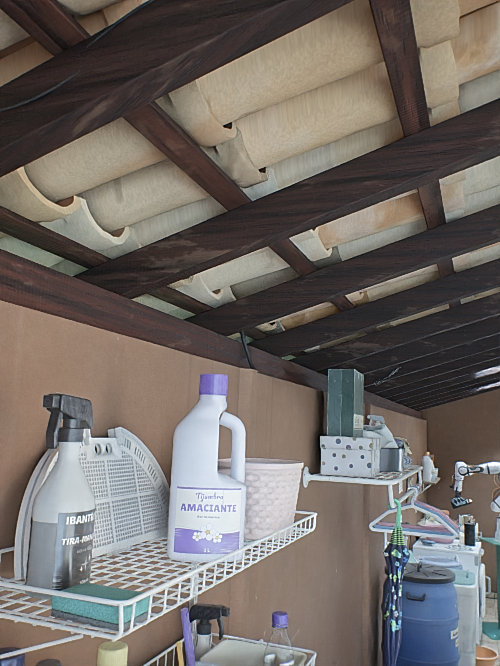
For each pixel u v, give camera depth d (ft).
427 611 11.374
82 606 2.133
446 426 24.106
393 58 2.833
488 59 3.178
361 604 10.877
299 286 5.490
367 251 5.597
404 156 3.536
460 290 6.615
